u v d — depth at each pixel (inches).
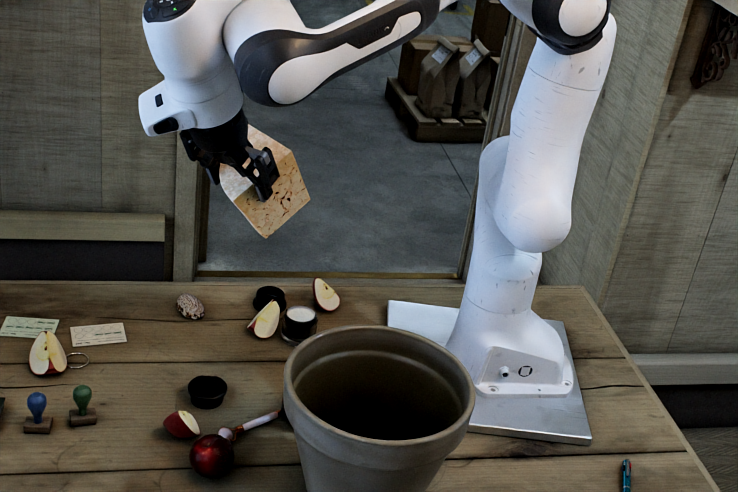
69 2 112.11
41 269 128.01
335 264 144.09
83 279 129.97
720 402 119.69
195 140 49.83
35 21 112.50
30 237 124.23
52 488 51.11
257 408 58.83
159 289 68.53
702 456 116.73
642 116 99.06
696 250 107.99
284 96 43.84
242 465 54.48
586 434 59.72
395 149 183.21
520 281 59.06
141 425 56.19
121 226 125.84
